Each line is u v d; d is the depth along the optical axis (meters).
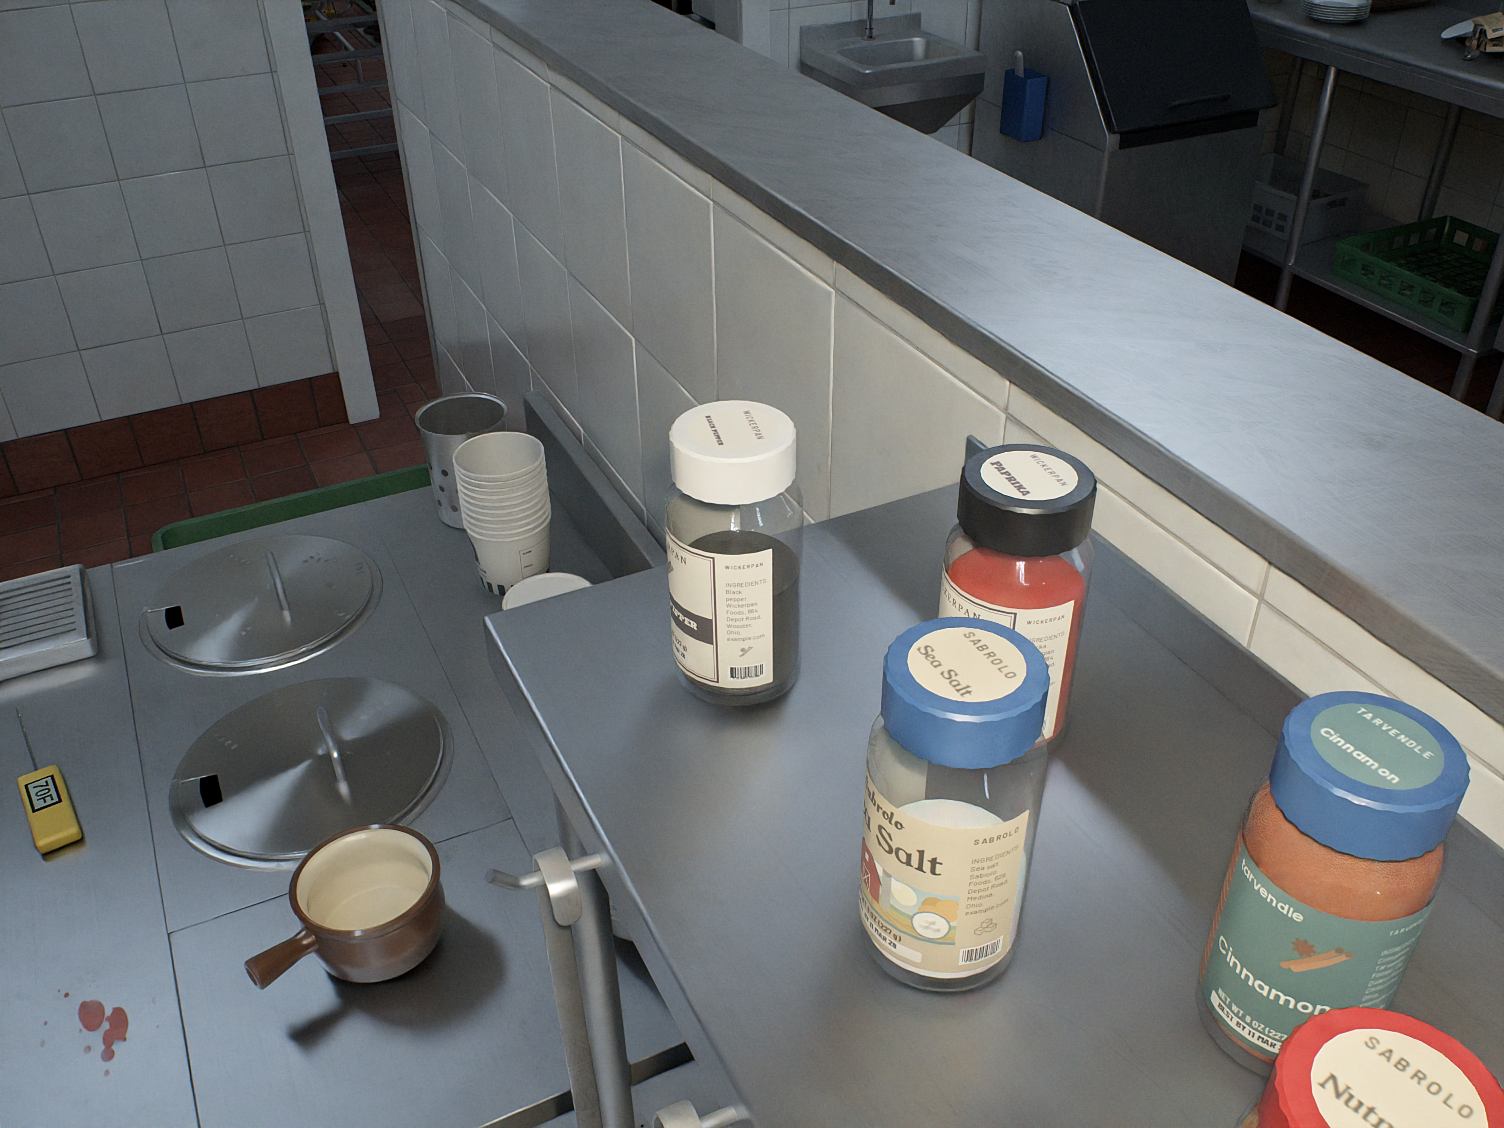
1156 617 0.651
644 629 0.666
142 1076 0.974
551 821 1.189
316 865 1.061
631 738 0.599
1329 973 0.414
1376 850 0.387
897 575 0.703
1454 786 0.383
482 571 1.467
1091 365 0.696
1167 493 0.643
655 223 1.178
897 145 1.011
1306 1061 0.309
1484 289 3.441
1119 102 3.548
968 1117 0.442
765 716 0.611
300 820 1.179
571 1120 0.944
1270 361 0.699
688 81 1.169
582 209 1.357
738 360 1.088
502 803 1.208
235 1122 0.943
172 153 3.167
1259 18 3.818
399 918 1.005
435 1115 0.948
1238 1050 0.462
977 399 0.776
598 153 1.267
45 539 3.249
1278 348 0.712
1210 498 0.601
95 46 2.977
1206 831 0.549
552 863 0.549
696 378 1.187
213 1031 1.007
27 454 3.378
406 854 1.089
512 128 1.513
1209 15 3.694
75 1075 0.975
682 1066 0.981
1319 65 4.573
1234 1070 0.455
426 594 1.479
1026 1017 0.475
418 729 1.278
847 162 0.977
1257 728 0.601
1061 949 0.500
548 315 1.585
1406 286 3.864
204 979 1.047
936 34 3.935
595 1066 0.863
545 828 1.182
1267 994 0.431
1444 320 3.647
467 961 1.061
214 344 3.451
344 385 3.653
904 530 0.739
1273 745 0.592
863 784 0.574
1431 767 0.390
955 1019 0.474
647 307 1.256
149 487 3.451
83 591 1.477
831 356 0.934
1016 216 0.881
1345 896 0.397
